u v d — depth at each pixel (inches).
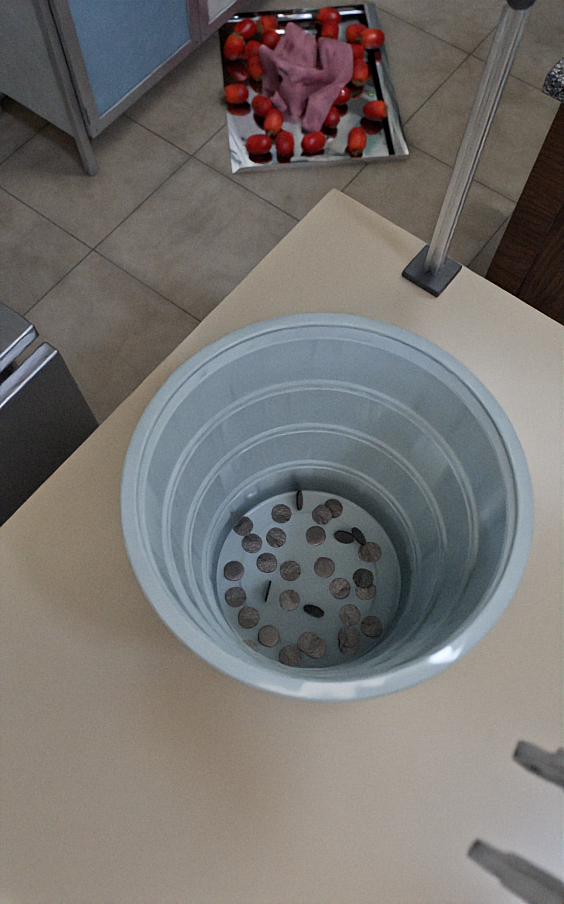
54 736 31.73
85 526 35.28
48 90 71.69
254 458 31.43
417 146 81.27
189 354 38.82
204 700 32.27
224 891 29.52
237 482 32.24
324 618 33.34
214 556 33.15
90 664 32.86
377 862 29.89
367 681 20.48
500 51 27.80
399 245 41.43
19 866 29.87
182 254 75.89
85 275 74.95
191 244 76.37
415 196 78.64
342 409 29.21
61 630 33.43
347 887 29.56
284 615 33.40
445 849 30.06
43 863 29.91
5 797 30.83
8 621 33.59
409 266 40.32
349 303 39.99
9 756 31.43
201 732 31.77
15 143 81.64
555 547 34.82
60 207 78.25
